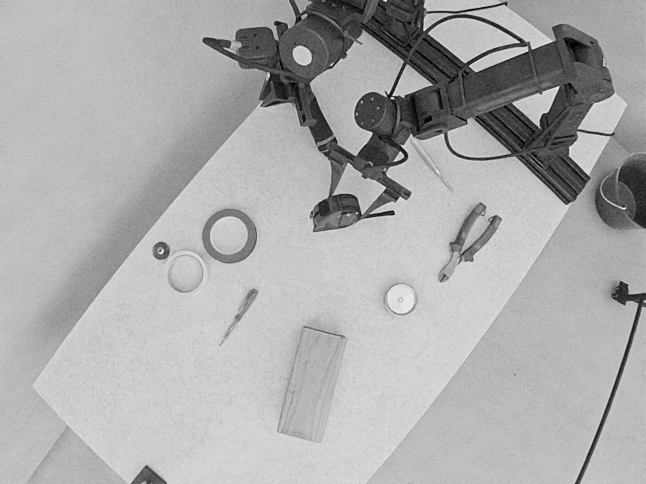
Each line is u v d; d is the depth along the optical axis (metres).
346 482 0.872
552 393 1.638
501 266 0.938
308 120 0.578
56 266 0.903
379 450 0.882
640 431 1.603
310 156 0.975
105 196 0.907
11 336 0.895
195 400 0.899
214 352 0.914
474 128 0.985
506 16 1.033
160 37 0.716
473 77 0.627
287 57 0.487
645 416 1.613
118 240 1.086
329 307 0.927
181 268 0.940
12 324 0.872
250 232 0.929
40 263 0.841
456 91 0.648
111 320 0.924
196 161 1.175
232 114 1.165
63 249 0.889
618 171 1.530
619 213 1.571
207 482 0.872
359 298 0.929
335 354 0.826
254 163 0.974
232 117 1.177
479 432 1.620
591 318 1.681
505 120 0.946
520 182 0.966
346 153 0.790
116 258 1.138
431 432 1.622
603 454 1.593
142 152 0.922
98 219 0.941
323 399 0.814
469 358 1.664
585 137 0.983
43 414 1.332
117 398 0.898
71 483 1.586
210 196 0.963
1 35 0.443
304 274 0.936
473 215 0.927
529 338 1.672
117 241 1.084
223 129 1.181
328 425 0.891
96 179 0.839
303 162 0.973
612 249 1.723
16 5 0.433
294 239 0.948
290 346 0.915
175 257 0.921
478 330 0.918
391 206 0.958
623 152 1.790
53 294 0.961
